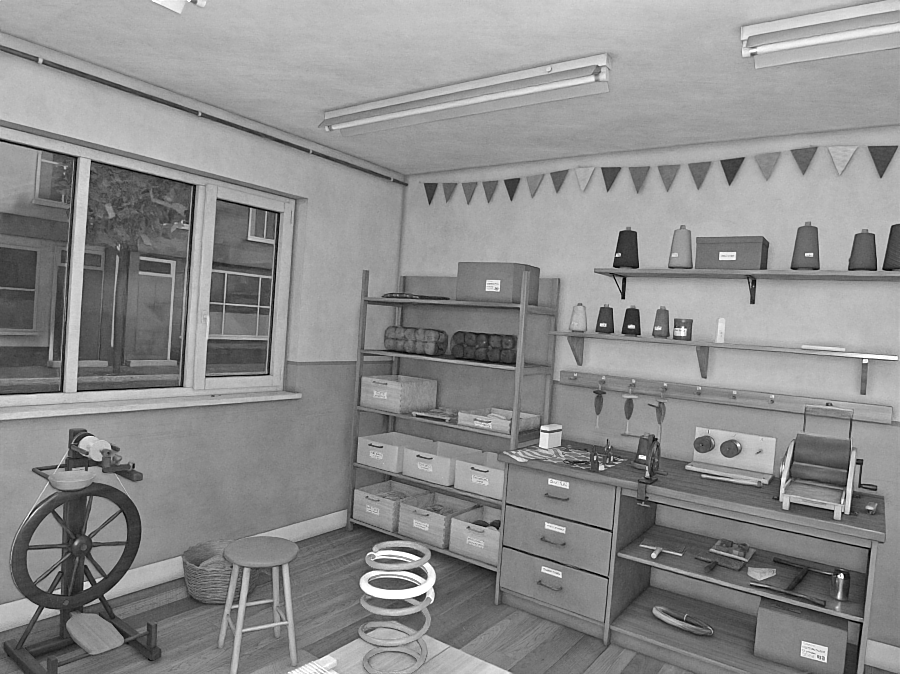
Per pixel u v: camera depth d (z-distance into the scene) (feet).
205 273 10.836
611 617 9.214
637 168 11.214
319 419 12.881
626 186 11.386
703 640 8.830
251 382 11.791
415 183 14.404
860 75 7.376
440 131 11.005
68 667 7.563
